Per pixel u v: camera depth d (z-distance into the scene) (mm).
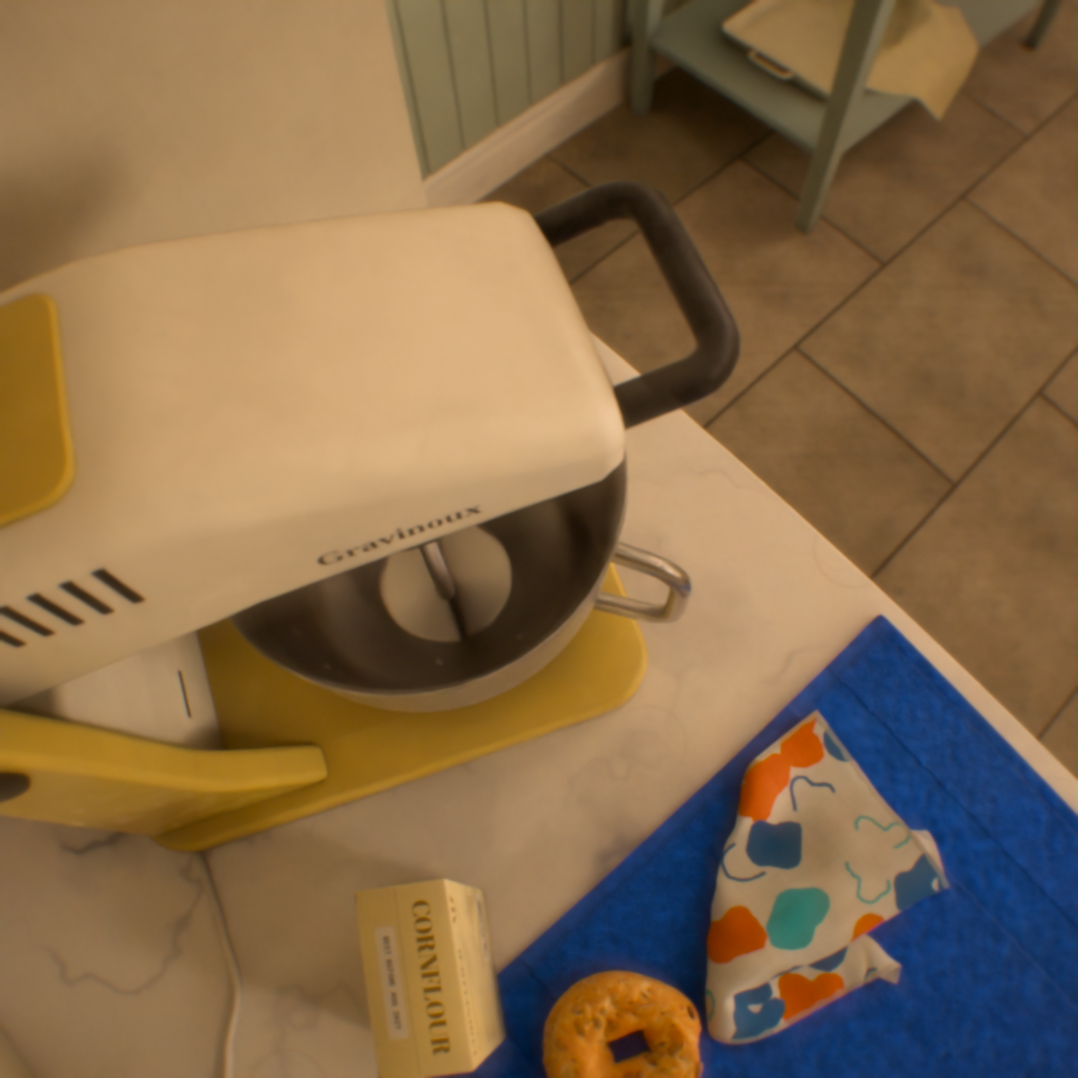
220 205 489
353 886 539
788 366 1683
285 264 306
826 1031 500
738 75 1650
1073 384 1663
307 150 506
